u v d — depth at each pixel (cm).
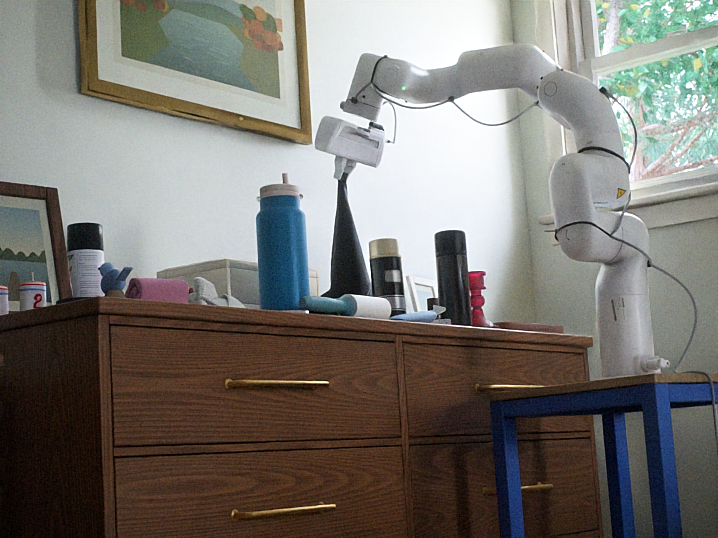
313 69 298.9
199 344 194.4
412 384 234.5
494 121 357.9
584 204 228.5
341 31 309.2
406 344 234.8
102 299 179.5
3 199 215.4
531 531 258.5
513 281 353.9
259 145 280.6
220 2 274.3
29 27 236.1
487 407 252.4
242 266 233.6
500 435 236.3
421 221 324.0
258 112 278.9
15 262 212.7
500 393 236.8
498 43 365.5
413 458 231.6
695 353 329.7
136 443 182.2
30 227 217.1
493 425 238.0
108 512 176.6
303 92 290.5
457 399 244.9
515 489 235.2
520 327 272.8
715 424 209.2
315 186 293.5
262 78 281.4
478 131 350.7
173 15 262.8
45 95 236.8
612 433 252.9
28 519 186.3
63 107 239.7
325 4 305.9
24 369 189.6
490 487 249.4
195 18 267.7
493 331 255.7
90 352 180.5
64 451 182.4
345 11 311.6
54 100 238.3
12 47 232.5
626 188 236.3
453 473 240.5
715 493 323.5
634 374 228.3
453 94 264.6
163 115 259.4
